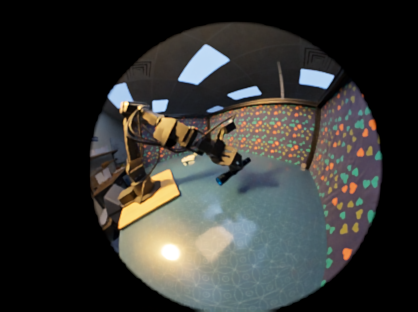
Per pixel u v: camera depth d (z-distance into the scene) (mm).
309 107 308
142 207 144
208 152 191
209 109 3481
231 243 134
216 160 220
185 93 1373
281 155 647
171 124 116
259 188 329
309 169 467
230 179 397
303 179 365
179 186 327
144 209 142
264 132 667
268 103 500
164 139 116
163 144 117
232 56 403
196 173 451
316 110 266
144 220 116
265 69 663
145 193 197
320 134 305
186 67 440
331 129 169
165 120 110
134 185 149
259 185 348
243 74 925
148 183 220
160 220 148
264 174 438
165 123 112
